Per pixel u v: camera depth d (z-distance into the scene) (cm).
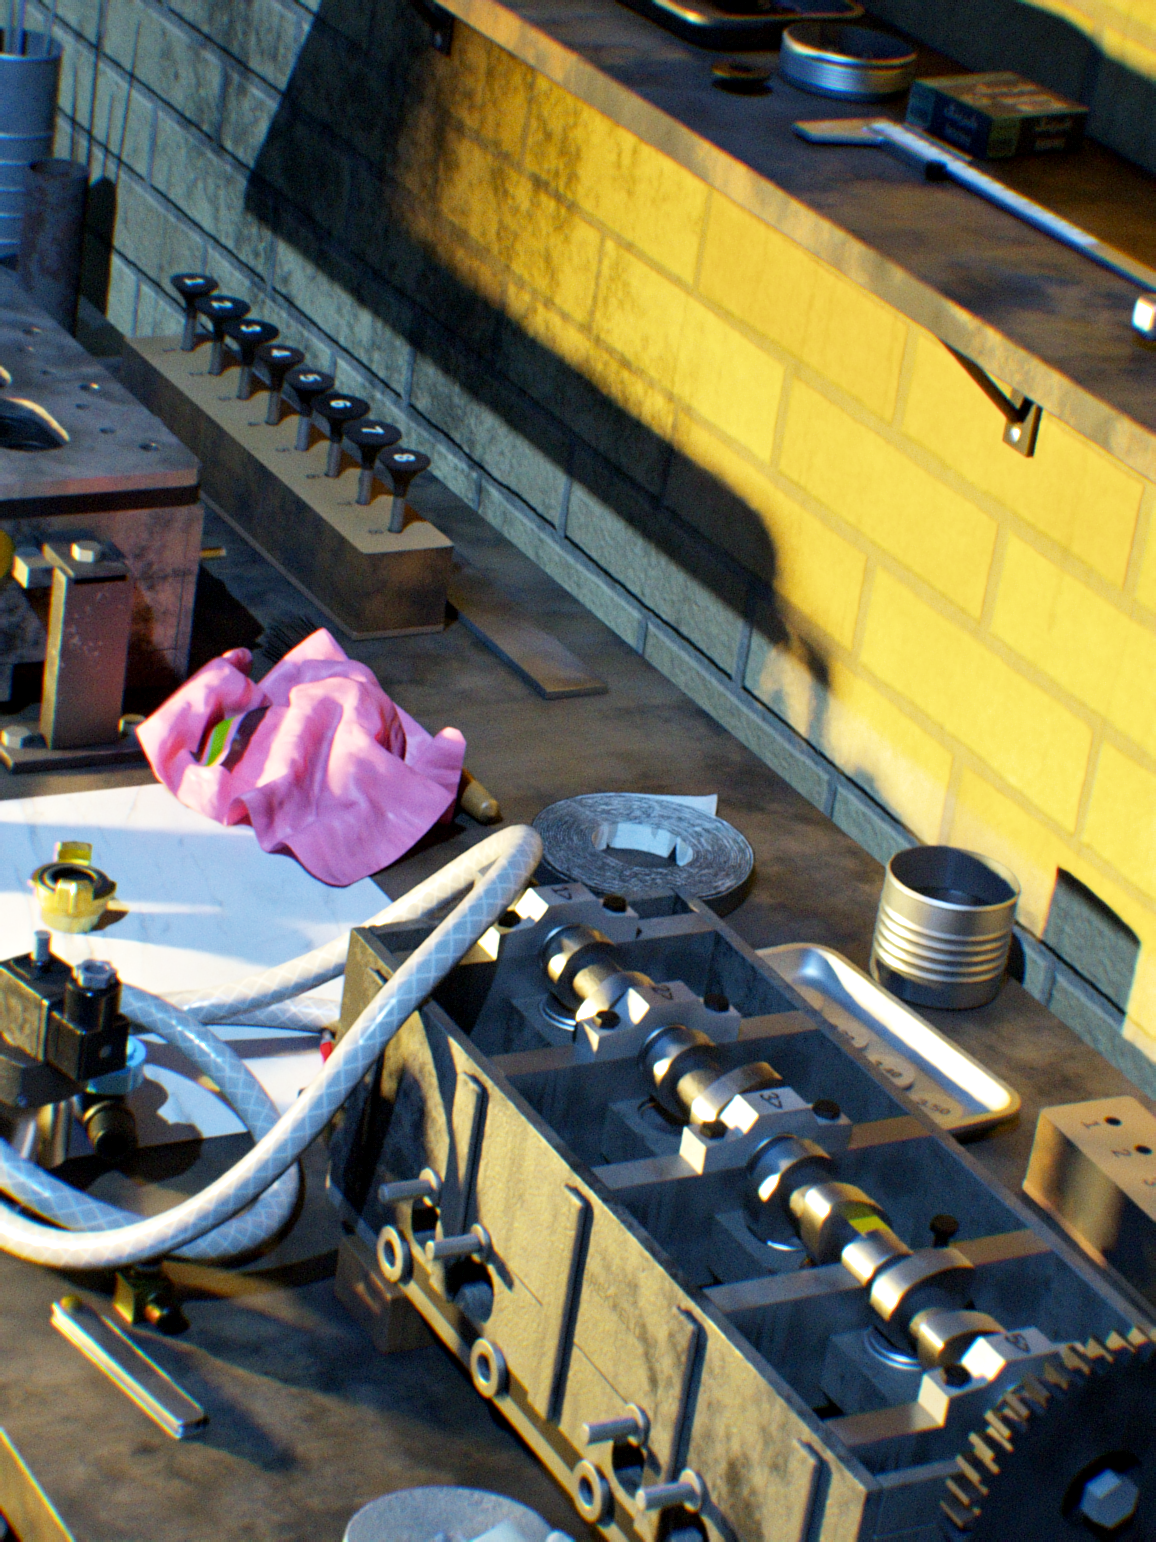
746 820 226.6
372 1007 169.3
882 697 227.3
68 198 284.6
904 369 222.2
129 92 309.2
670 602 246.5
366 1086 174.6
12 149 297.3
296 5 282.8
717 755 233.6
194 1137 188.7
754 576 237.8
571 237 252.6
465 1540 160.8
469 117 262.5
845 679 230.5
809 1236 157.7
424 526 243.1
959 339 178.7
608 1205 158.3
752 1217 161.2
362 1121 175.3
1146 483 204.5
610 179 247.7
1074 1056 207.5
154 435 227.3
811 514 231.8
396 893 213.2
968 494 218.1
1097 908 211.7
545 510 258.9
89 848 206.2
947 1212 166.1
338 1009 197.9
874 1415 147.8
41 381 232.3
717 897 214.6
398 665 238.6
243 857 214.2
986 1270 158.5
